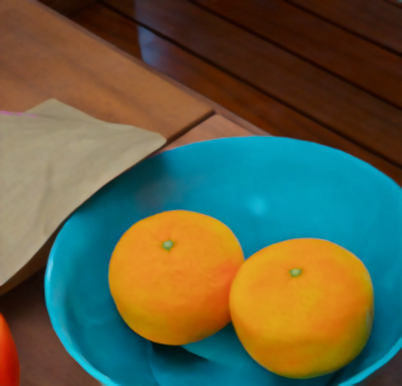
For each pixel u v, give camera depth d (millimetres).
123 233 566
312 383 532
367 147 1769
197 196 577
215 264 509
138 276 512
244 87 1902
